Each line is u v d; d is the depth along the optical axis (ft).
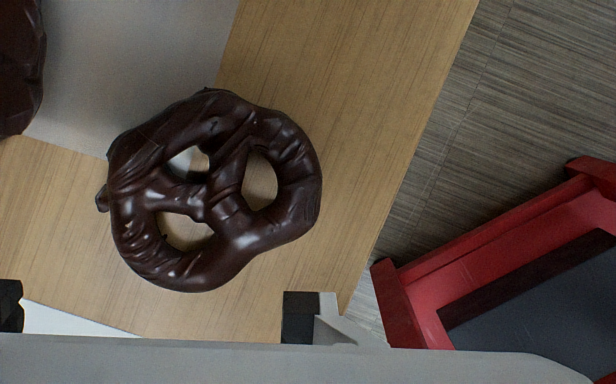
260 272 1.166
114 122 1.135
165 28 1.115
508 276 3.632
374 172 1.142
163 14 1.112
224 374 0.504
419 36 1.114
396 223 4.153
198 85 1.126
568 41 4.008
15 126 1.059
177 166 1.144
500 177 4.112
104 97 1.130
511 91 4.047
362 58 1.119
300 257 1.162
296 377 0.506
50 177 1.147
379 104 1.128
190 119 1.064
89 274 1.168
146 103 1.131
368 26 1.112
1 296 0.656
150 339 0.546
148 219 1.099
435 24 1.111
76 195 1.151
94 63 1.123
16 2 1.033
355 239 1.157
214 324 1.178
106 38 1.118
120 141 1.084
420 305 3.711
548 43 4.010
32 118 1.062
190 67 1.123
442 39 1.114
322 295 0.699
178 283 1.109
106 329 1.177
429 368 0.528
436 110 4.064
